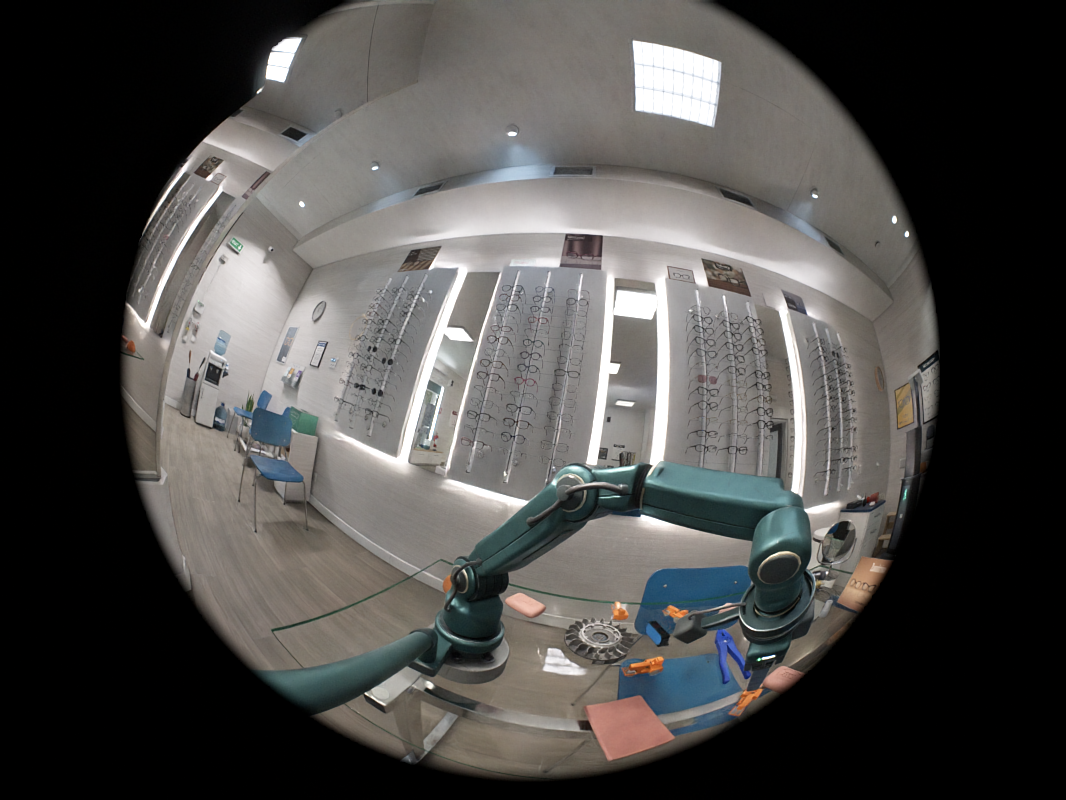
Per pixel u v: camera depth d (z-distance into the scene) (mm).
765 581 65
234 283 1617
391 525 1423
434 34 449
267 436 1177
